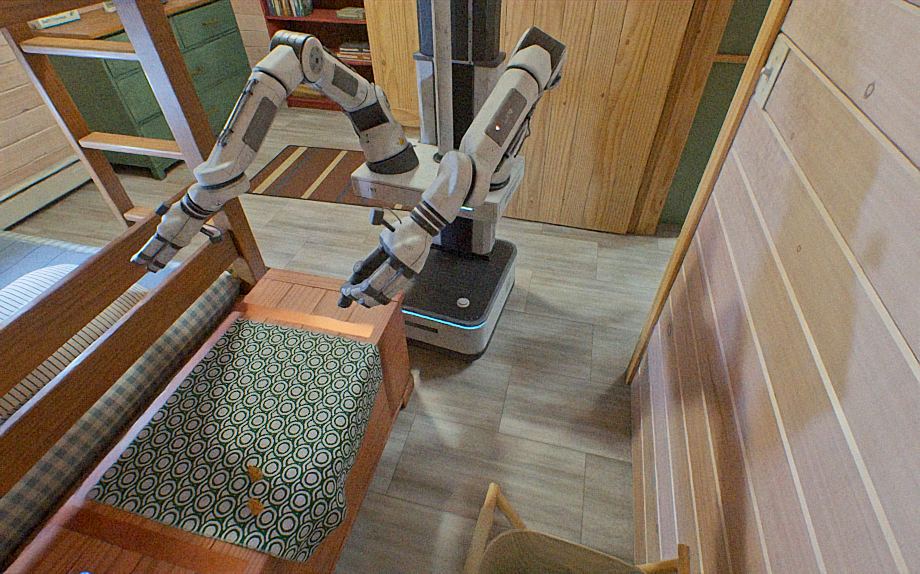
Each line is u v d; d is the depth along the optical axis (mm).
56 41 1202
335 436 1049
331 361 1206
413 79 3121
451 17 1339
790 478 619
